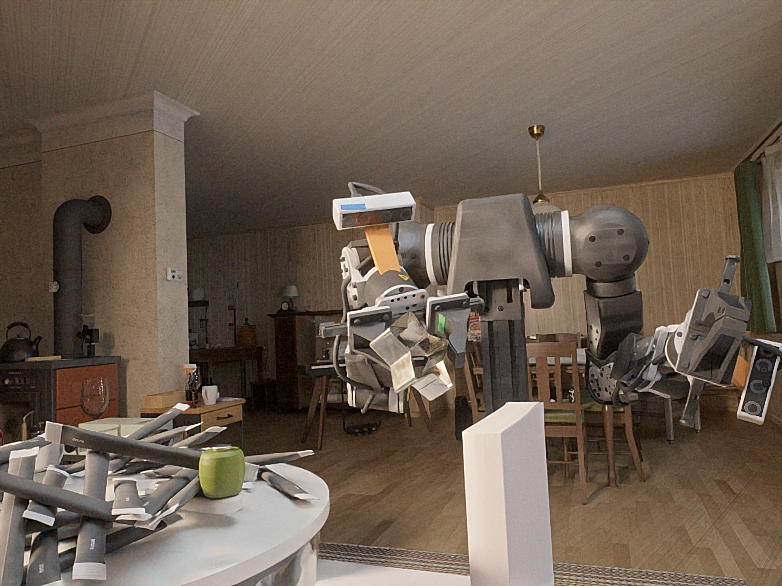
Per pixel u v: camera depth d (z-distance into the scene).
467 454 0.337
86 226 3.616
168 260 3.519
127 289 3.489
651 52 3.206
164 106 3.546
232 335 8.147
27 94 3.378
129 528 0.262
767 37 3.096
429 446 4.904
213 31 2.769
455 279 0.814
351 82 3.413
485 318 0.827
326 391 5.169
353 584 0.558
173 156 3.623
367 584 0.557
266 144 4.469
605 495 3.342
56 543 0.242
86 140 3.662
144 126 3.500
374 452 4.768
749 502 3.111
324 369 5.145
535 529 0.392
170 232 3.552
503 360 0.817
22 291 3.968
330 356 7.108
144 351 3.422
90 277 3.598
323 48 2.985
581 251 0.775
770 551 2.471
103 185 3.595
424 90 3.579
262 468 0.372
